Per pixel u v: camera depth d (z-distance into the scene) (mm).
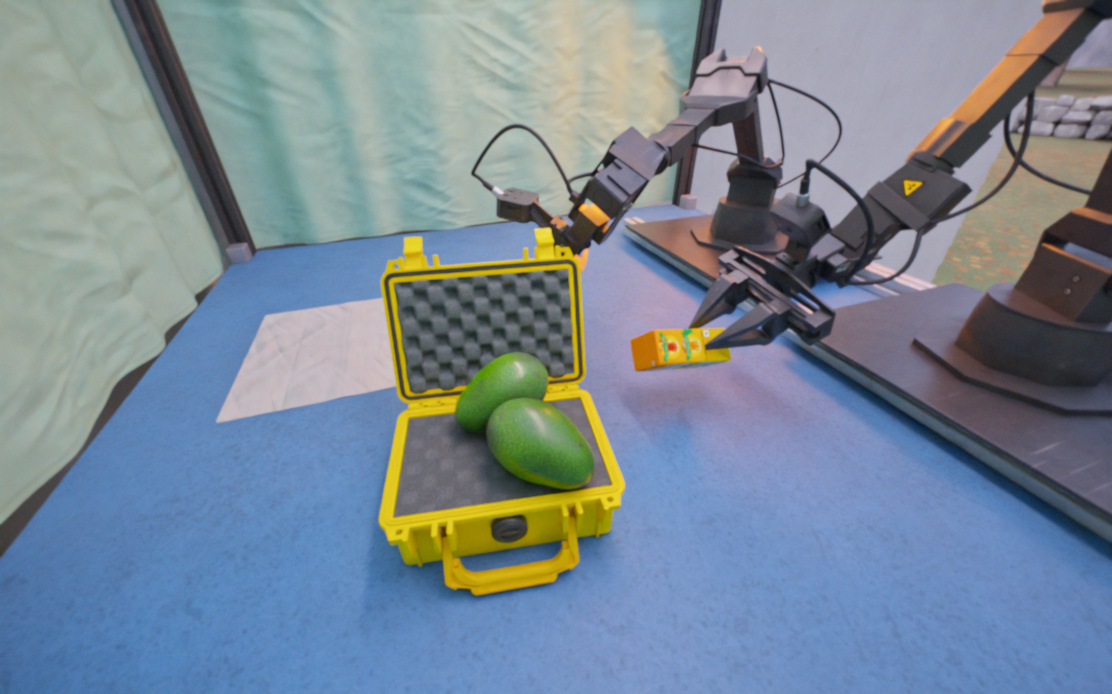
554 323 458
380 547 388
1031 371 486
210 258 908
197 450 494
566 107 1145
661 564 370
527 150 1162
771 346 660
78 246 561
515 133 1137
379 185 1099
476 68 1033
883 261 2060
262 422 532
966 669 302
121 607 347
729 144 1526
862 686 295
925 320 628
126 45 777
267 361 646
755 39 1362
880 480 442
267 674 306
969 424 444
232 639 326
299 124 975
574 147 1218
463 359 452
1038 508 411
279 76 919
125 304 621
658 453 478
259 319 762
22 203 504
